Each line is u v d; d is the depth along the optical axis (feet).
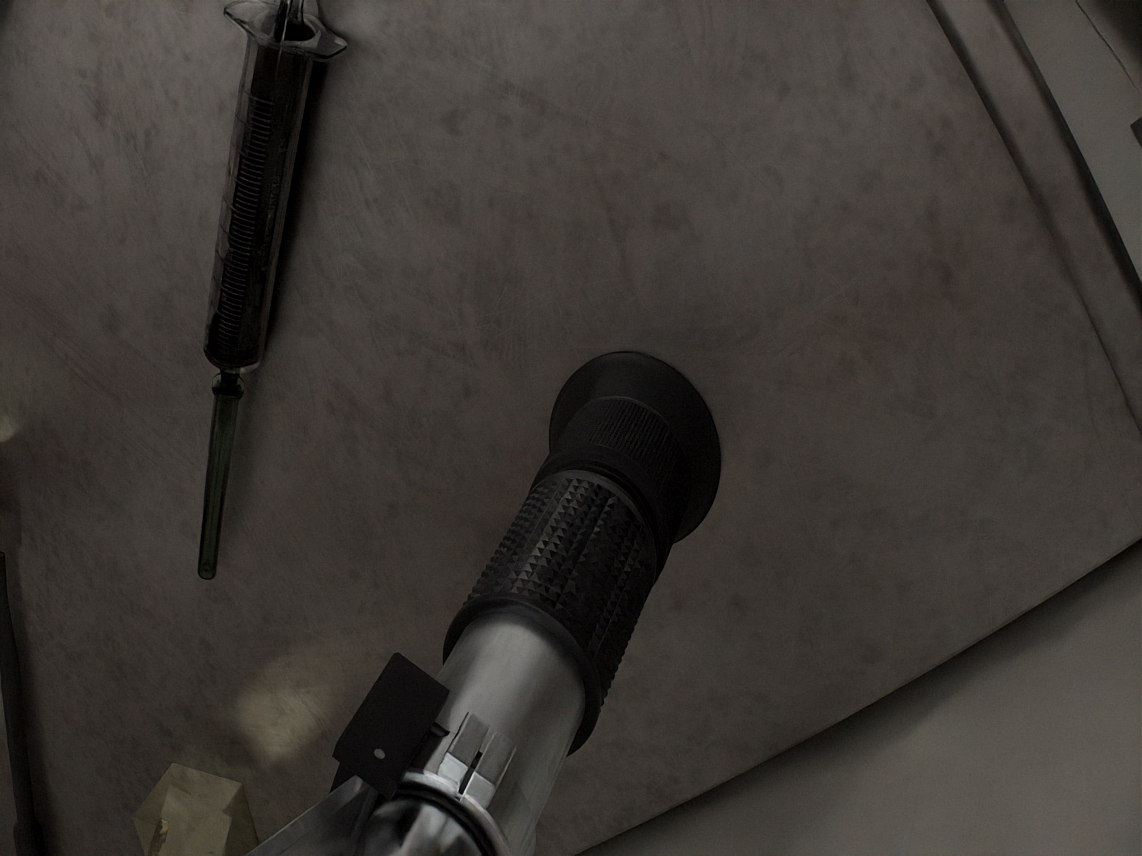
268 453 0.975
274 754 1.126
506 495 0.903
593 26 0.737
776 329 0.773
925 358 0.741
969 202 0.691
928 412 0.755
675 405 0.798
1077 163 0.634
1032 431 0.731
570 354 0.837
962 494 0.767
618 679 0.933
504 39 0.762
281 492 0.986
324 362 0.917
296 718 1.092
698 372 0.806
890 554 0.805
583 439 0.756
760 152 0.731
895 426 0.767
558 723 0.591
